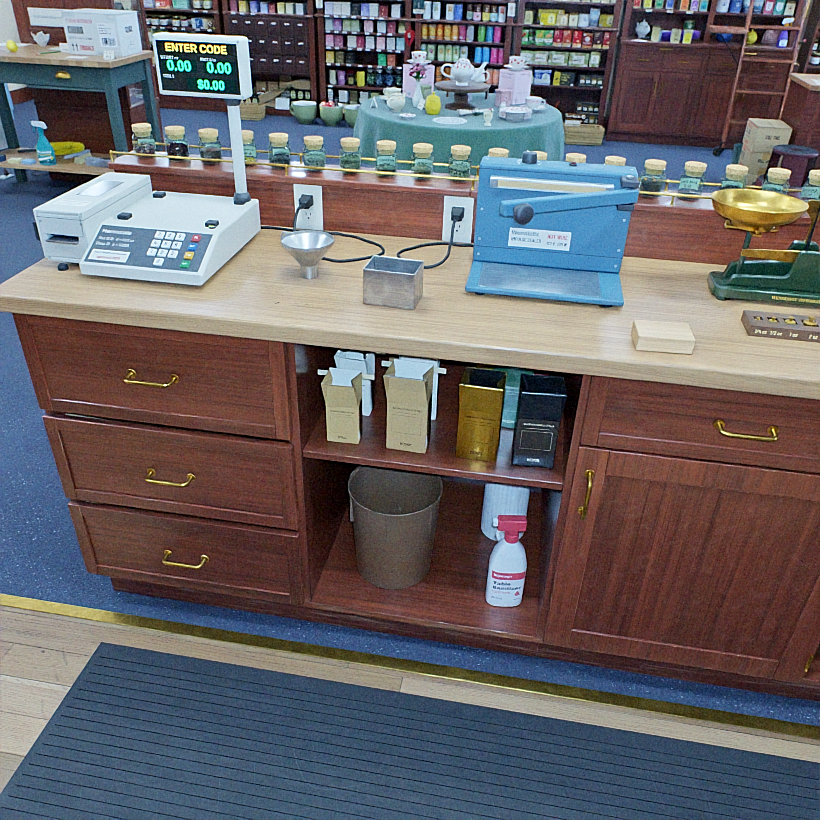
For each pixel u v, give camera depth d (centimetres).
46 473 244.6
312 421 165.8
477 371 154.6
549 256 158.3
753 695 179.3
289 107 722.5
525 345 133.2
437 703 174.5
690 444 139.7
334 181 174.8
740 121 637.4
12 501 232.1
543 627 175.2
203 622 193.4
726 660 167.9
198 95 159.4
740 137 671.2
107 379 156.3
